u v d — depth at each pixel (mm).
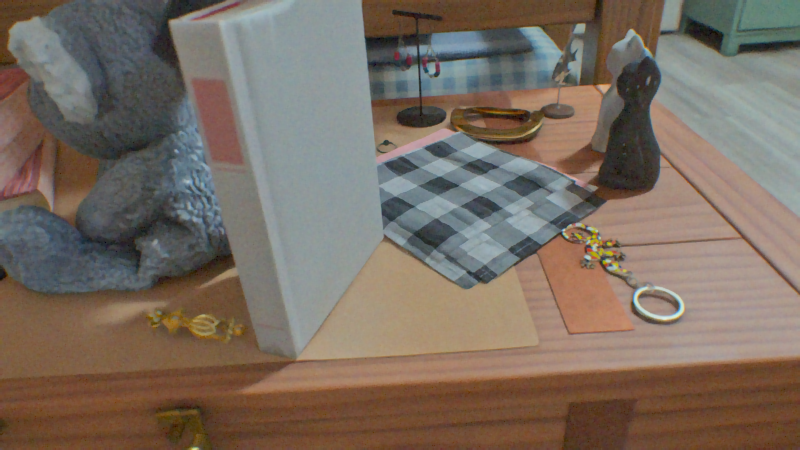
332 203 336
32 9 704
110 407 312
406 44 900
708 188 464
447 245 400
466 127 576
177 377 321
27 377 327
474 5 714
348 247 369
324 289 344
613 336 327
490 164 499
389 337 337
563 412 341
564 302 354
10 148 492
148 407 312
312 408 316
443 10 717
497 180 472
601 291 360
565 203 447
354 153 355
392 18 721
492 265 385
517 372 308
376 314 355
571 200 451
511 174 480
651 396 318
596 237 407
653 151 454
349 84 334
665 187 471
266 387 310
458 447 357
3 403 312
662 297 353
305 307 325
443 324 344
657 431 353
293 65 273
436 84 841
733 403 340
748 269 371
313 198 313
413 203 447
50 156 560
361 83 350
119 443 347
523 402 317
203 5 345
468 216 426
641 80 423
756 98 1937
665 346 317
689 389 315
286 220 290
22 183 481
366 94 360
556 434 352
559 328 335
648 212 439
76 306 381
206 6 346
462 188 464
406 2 710
